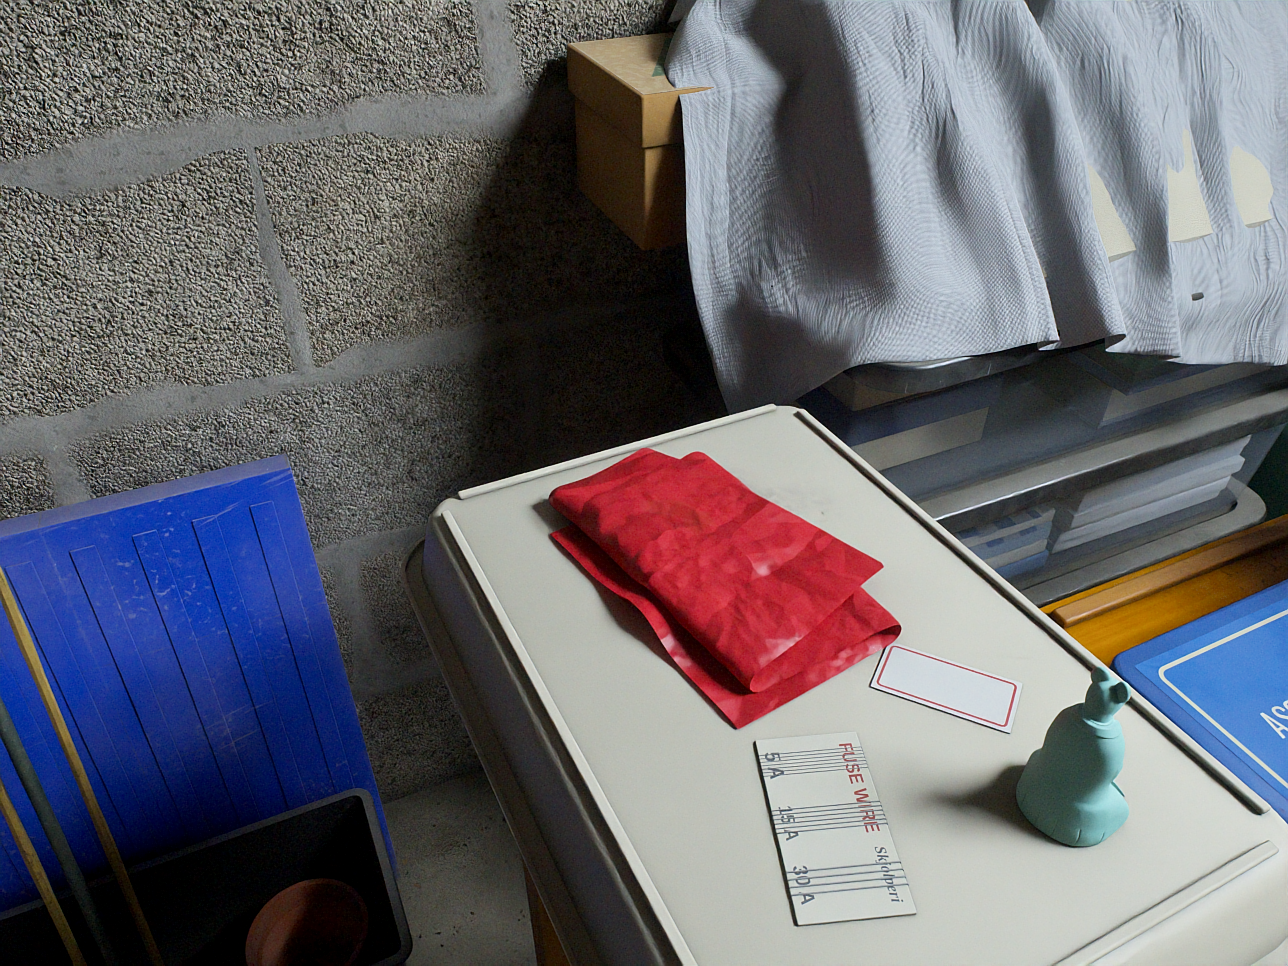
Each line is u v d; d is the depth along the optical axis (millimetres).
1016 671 521
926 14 772
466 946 1201
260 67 794
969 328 710
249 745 1085
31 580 908
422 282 954
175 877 1086
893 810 453
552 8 863
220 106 797
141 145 788
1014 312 704
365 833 1174
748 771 471
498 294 996
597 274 1032
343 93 831
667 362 1037
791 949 400
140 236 825
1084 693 508
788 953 399
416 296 960
